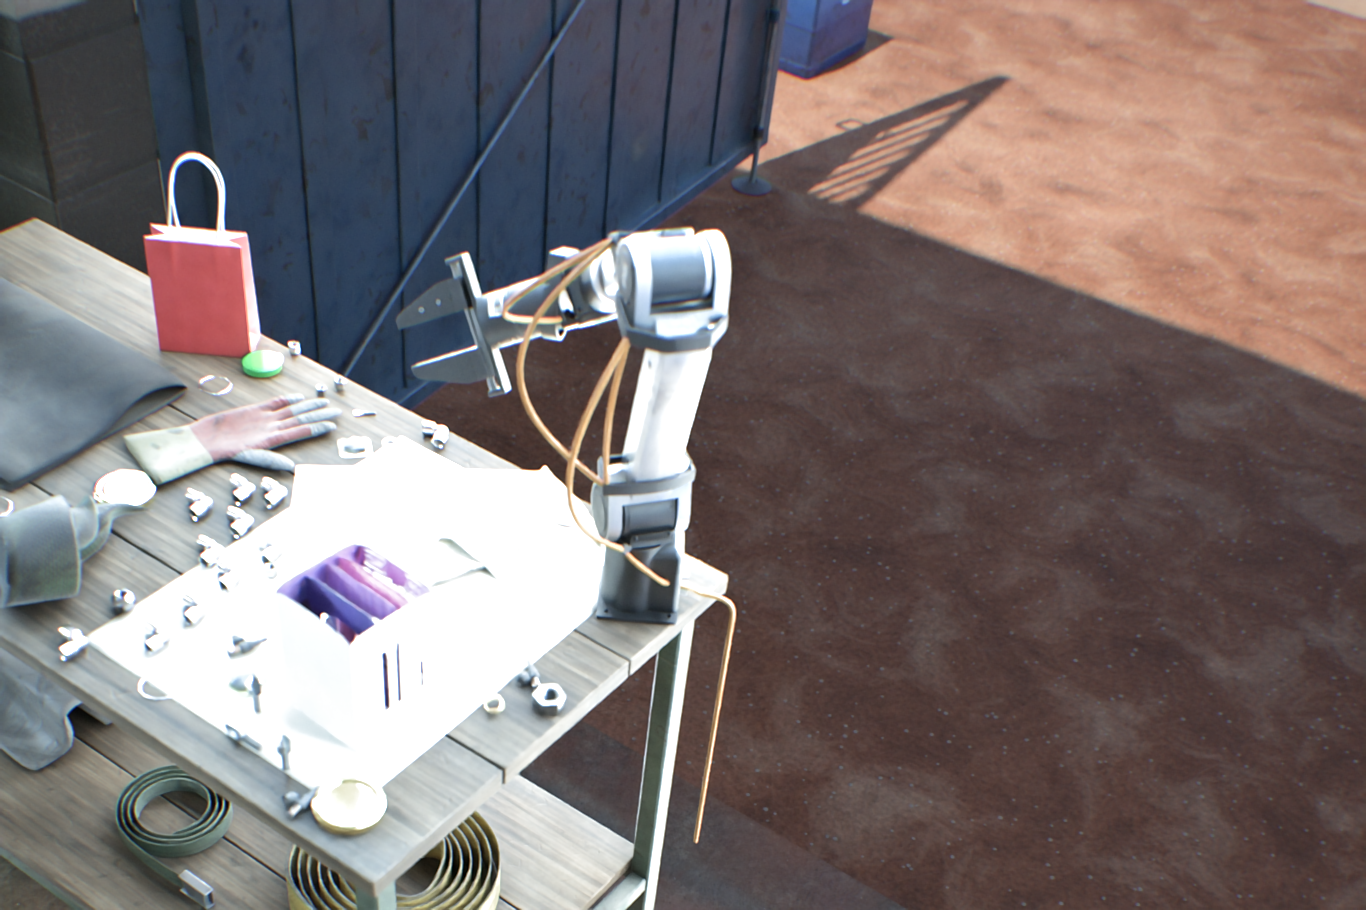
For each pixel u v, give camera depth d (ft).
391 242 9.725
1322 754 9.347
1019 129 14.949
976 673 9.606
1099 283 13.032
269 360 6.559
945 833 8.682
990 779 8.994
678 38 11.685
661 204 12.592
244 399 6.427
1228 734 9.404
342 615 4.956
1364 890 8.628
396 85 9.067
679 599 5.775
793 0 14.915
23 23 6.844
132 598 5.477
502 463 6.262
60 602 5.510
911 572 10.231
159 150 7.776
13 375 6.316
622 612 5.676
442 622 5.587
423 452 6.269
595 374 11.535
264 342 6.724
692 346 4.727
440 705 5.301
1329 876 8.680
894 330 12.276
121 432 6.210
